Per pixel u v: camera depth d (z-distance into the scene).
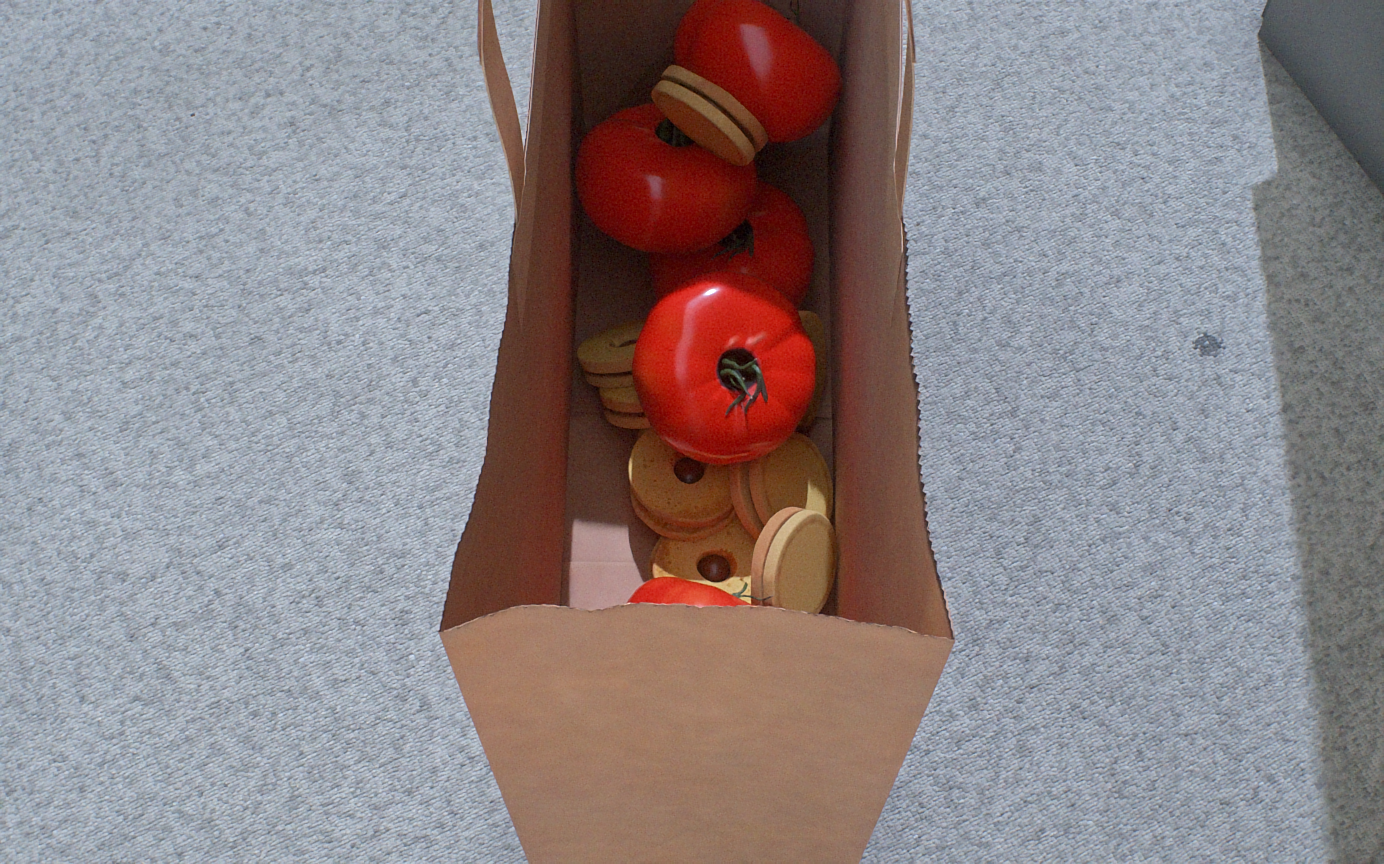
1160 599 0.939
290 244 1.027
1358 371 1.001
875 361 0.686
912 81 0.505
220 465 0.965
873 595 0.679
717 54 0.860
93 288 1.013
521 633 0.523
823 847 0.742
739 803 0.692
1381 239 1.041
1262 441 0.981
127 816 0.879
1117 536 0.955
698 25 0.872
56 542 0.944
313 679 0.913
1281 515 0.962
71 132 1.061
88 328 1.001
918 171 1.055
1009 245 1.033
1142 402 0.990
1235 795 0.893
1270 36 1.094
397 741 0.900
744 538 0.916
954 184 1.051
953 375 0.996
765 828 0.720
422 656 0.920
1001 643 0.928
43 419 0.976
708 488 0.909
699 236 0.894
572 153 0.929
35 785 0.885
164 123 1.064
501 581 0.591
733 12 0.860
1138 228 1.040
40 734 0.897
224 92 1.074
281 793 0.887
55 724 0.899
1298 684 0.919
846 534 0.858
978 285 1.021
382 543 0.947
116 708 0.904
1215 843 0.882
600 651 0.537
